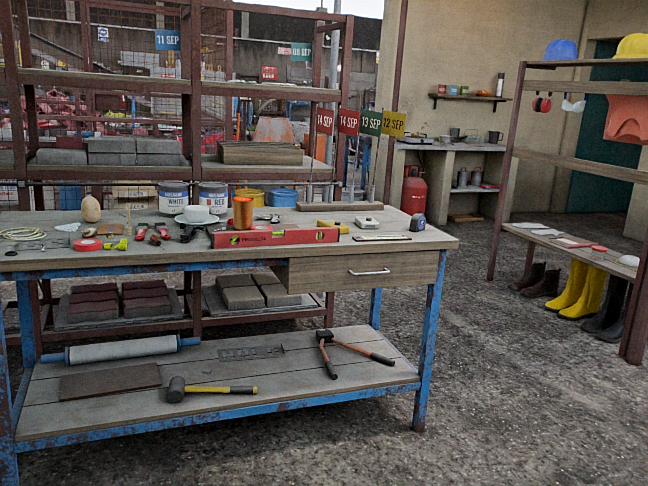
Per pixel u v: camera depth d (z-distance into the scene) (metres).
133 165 2.559
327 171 2.872
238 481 1.962
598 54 6.395
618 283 3.401
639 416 2.544
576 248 3.608
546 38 6.229
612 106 3.215
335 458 2.114
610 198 7.090
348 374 2.225
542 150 6.647
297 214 2.303
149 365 2.173
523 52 6.176
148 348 2.239
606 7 6.043
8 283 3.583
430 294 2.150
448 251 4.944
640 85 2.972
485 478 2.063
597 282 3.573
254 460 2.074
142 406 1.927
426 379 2.244
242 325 3.192
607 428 2.433
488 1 5.854
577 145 6.687
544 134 6.591
